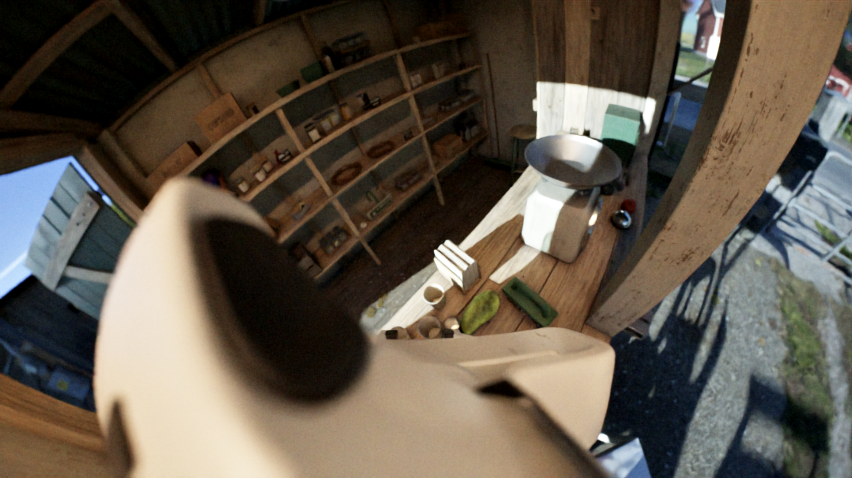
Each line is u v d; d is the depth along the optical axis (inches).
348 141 65.20
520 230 30.07
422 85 63.39
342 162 66.82
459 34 59.93
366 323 64.63
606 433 18.34
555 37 32.00
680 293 39.81
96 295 16.90
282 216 58.75
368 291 72.99
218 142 30.52
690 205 6.46
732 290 31.01
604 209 27.96
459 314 24.41
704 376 24.23
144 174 25.37
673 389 26.93
